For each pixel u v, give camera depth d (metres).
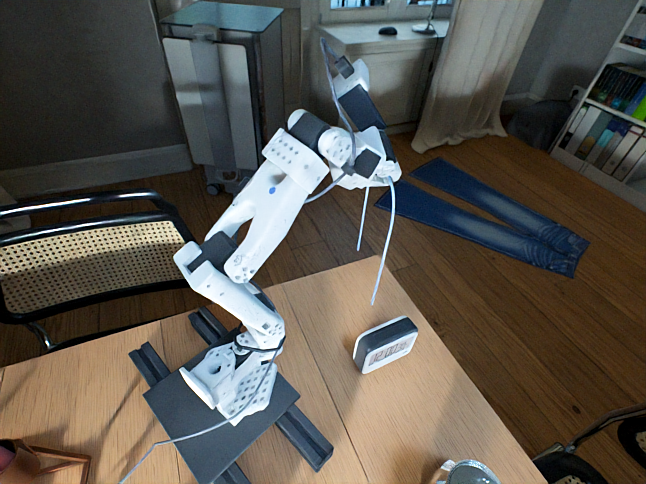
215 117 1.568
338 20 2.393
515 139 2.761
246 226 1.862
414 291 1.603
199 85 1.480
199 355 0.492
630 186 2.187
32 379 0.493
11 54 1.543
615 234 1.975
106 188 2.034
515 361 1.376
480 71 2.336
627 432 0.637
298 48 2.428
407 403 0.496
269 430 0.461
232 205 0.317
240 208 0.314
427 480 0.374
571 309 1.576
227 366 0.411
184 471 0.424
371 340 0.481
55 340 1.339
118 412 0.468
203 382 0.395
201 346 0.542
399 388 0.510
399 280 1.646
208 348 0.501
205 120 1.595
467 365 1.353
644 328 1.523
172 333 0.555
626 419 0.639
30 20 1.497
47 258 0.733
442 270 1.707
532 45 2.720
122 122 1.898
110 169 2.021
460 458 0.346
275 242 0.302
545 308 1.572
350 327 0.580
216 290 0.305
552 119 2.541
